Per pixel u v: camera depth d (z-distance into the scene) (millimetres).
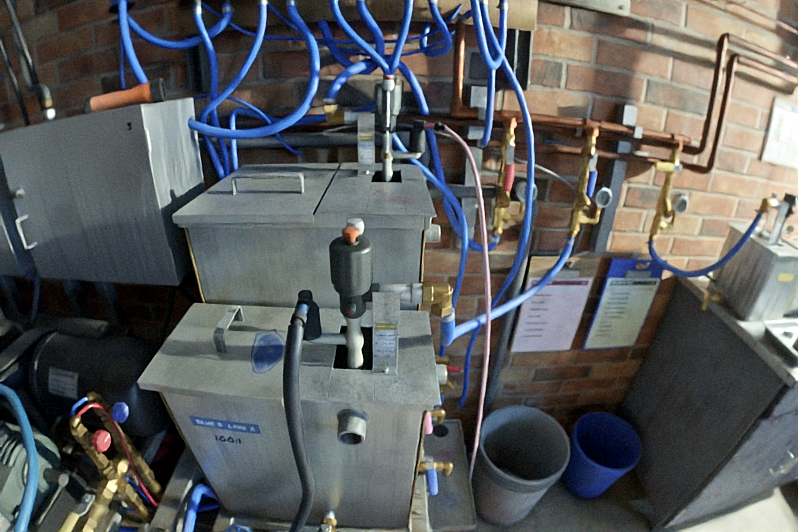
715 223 951
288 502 623
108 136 550
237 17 707
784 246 703
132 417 537
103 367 549
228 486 609
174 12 743
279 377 482
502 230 997
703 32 697
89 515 382
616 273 1005
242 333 564
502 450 1284
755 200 902
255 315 608
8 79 785
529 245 964
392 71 720
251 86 837
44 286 1148
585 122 770
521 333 1111
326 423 496
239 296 635
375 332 473
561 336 1116
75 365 547
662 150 862
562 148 840
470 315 1130
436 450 1011
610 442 1240
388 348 485
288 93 846
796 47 655
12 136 541
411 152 735
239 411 494
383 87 632
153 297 1141
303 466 459
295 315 426
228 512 670
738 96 761
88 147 558
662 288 1070
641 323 1090
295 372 406
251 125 842
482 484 1064
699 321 932
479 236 1007
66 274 691
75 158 567
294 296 630
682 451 919
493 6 686
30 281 1141
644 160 836
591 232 988
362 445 518
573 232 901
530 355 1205
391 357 493
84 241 650
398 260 593
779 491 943
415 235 572
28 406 542
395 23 765
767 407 648
